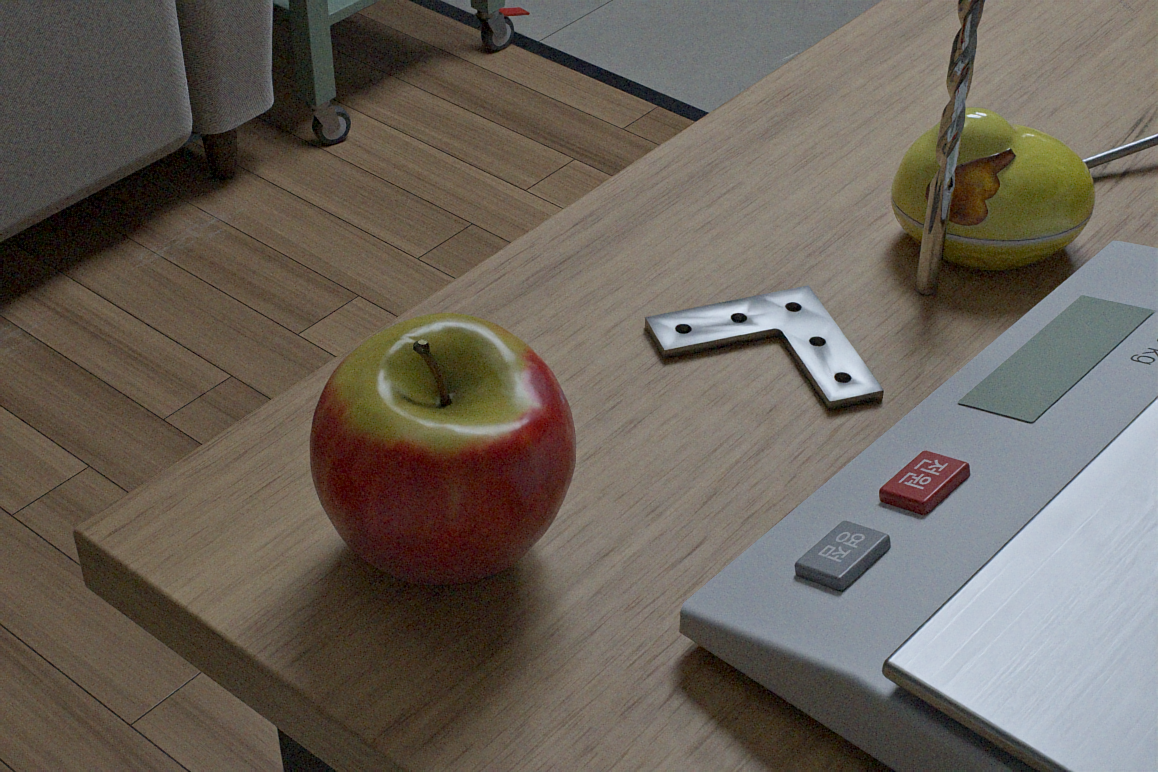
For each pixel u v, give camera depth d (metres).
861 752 0.474
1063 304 0.596
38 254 2.116
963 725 0.437
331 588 0.519
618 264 0.643
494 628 0.507
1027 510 0.502
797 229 0.661
